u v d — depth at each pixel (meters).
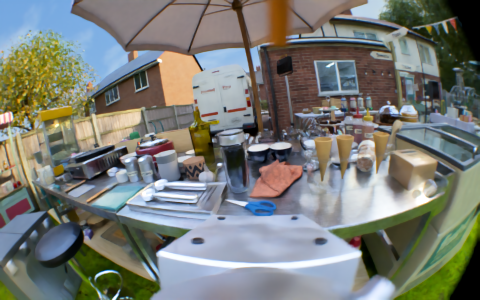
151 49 1.644
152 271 0.533
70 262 0.497
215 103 5.439
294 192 0.396
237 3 0.980
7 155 1.103
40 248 0.364
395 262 0.247
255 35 1.980
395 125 0.343
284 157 0.592
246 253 0.056
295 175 0.457
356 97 2.941
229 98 5.255
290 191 0.406
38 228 0.567
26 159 1.515
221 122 5.583
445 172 0.157
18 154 1.353
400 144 0.460
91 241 0.939
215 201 0.393
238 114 5.335
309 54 3.018
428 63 2.950
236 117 5.384
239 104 5.225
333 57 2.846
